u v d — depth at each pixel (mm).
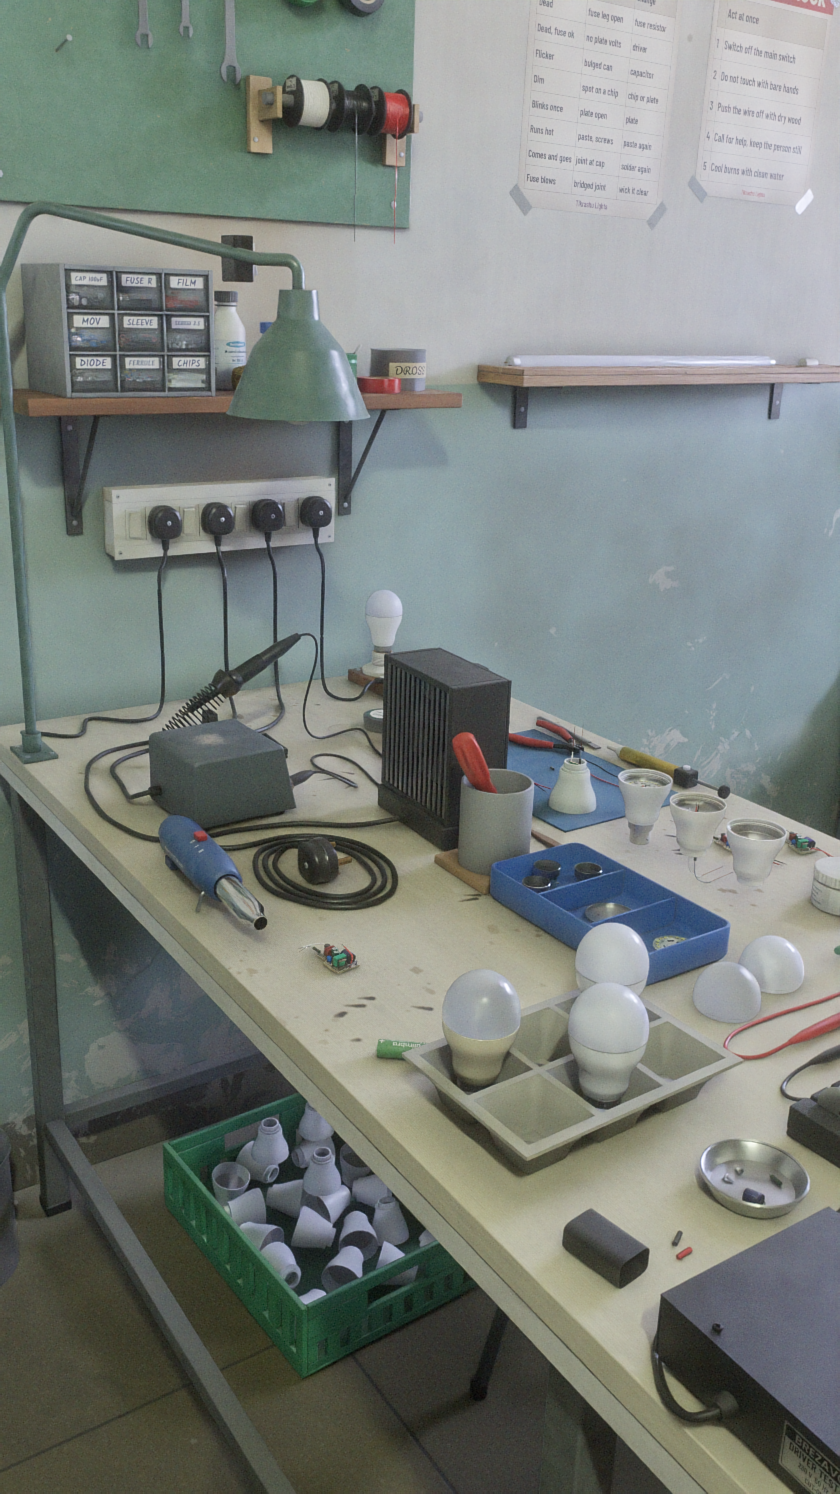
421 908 1255
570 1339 764
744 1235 829
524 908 1232
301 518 1856
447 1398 1634
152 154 1634
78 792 1514
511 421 2075
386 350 1803
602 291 2101
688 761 2552
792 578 2565
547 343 2070
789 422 2432
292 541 1869
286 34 1684
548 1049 1007
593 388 2149
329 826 1435
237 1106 2171
